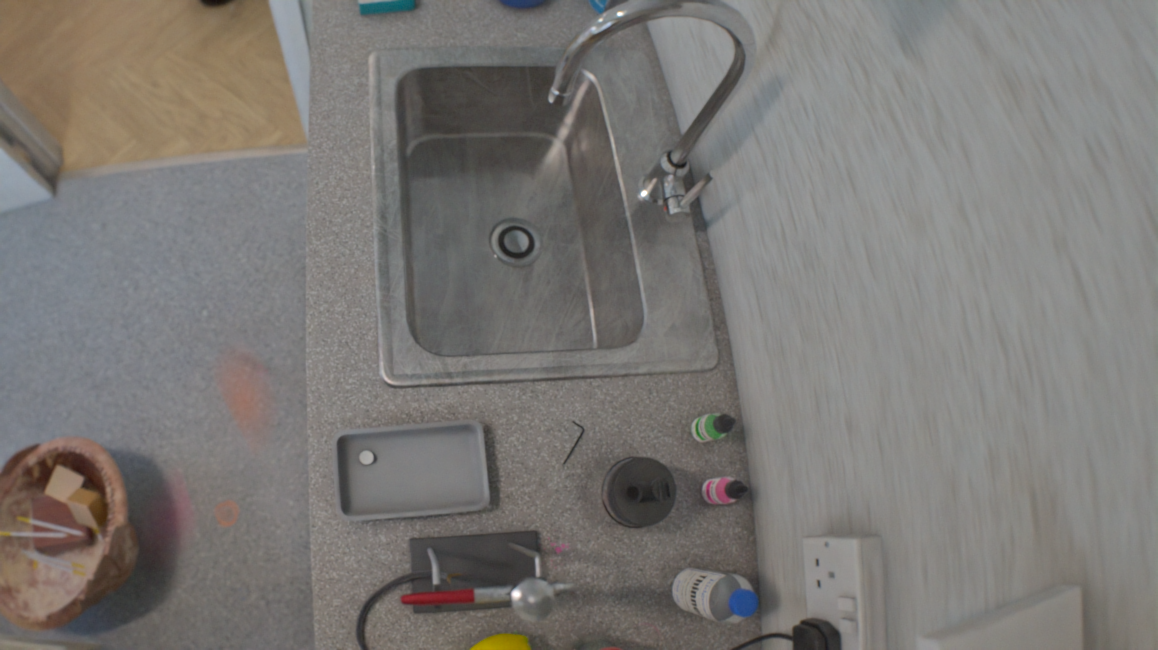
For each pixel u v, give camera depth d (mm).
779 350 622
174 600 1515
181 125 1879
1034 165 272
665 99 829
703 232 773
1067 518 257
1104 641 213
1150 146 183
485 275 941
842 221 493
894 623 419
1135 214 201
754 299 669
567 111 931
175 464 1607
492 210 968
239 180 1819
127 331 1703
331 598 666
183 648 1483
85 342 1697
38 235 1791
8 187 1682
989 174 313
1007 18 264
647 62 842
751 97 619
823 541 494
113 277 1747
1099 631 218
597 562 671
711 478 692
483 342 914
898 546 425
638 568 668
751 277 672
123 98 1918
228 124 1874
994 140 302
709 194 756
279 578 1530
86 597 1207
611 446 705
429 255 950
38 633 1486
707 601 566
